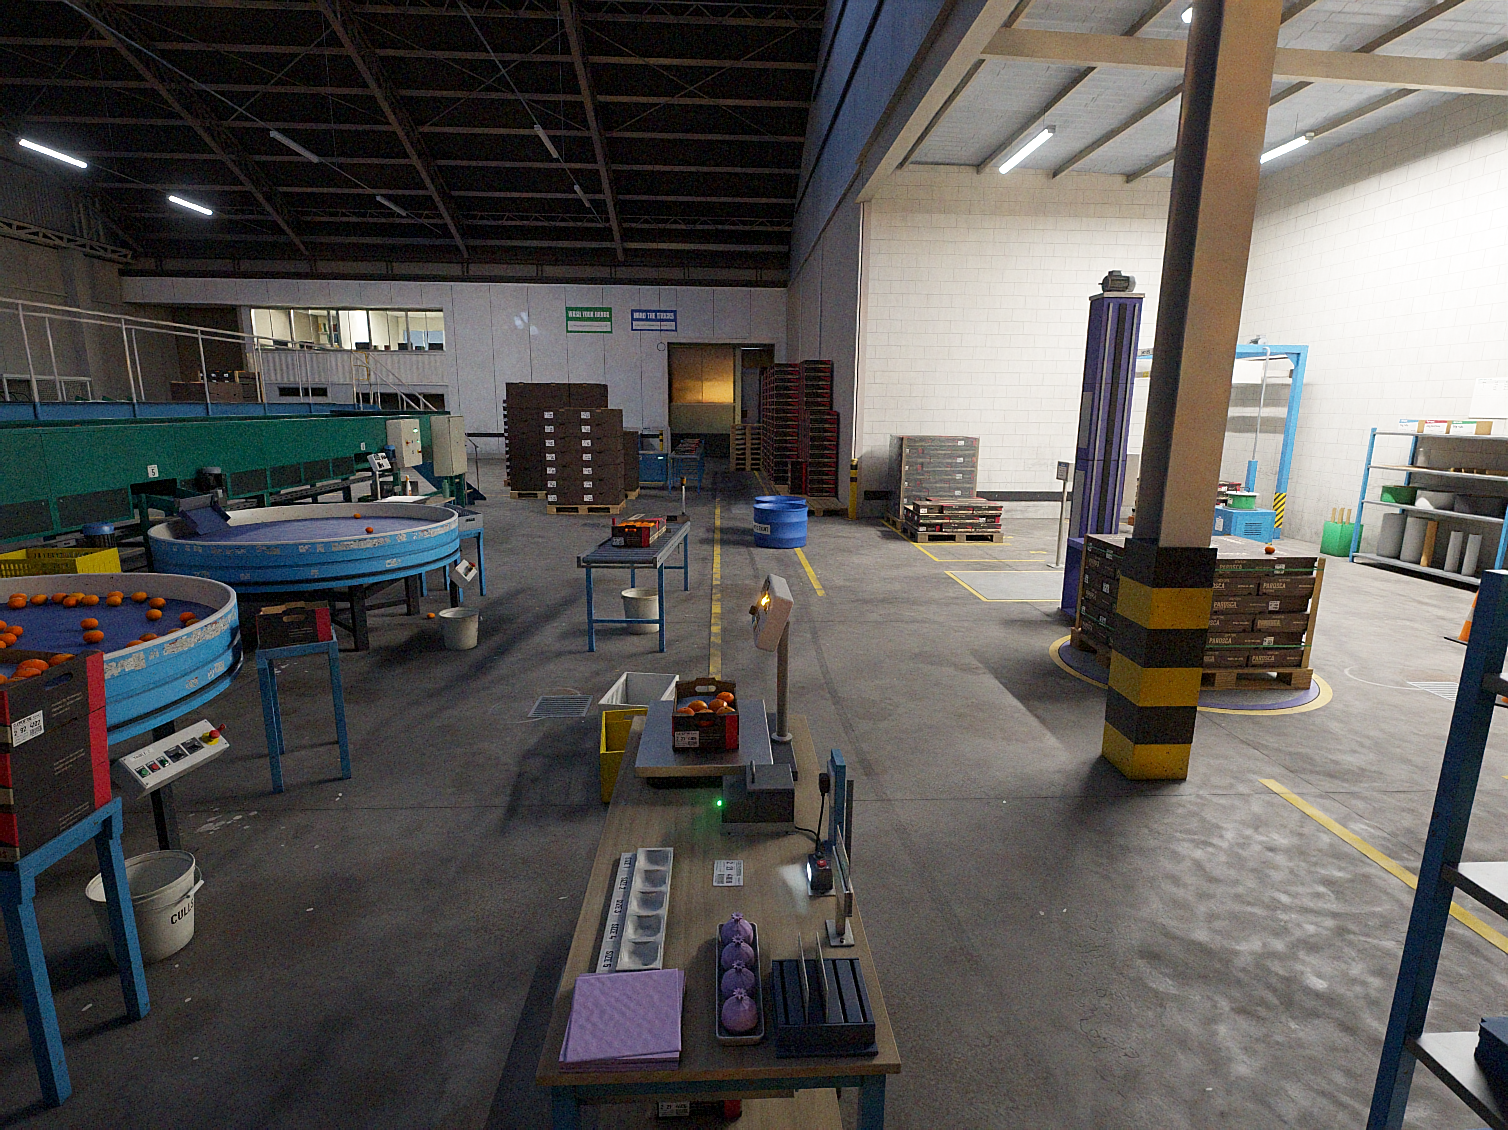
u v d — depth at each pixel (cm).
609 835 197.8
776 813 198.9
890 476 1220.6
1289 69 746.7
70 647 324.3
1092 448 657.6
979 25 631.3
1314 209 1074.9
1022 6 700.1
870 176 1054.5
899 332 1221.2
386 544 544.0
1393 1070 162.6
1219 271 337.1
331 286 2397.4
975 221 1192.4
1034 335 1232.6
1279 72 746.8
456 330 2442.5
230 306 2554.7
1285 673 514.0
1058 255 1209.0
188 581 402.6
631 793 219.2
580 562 533.2
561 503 1290.0
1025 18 733.7
